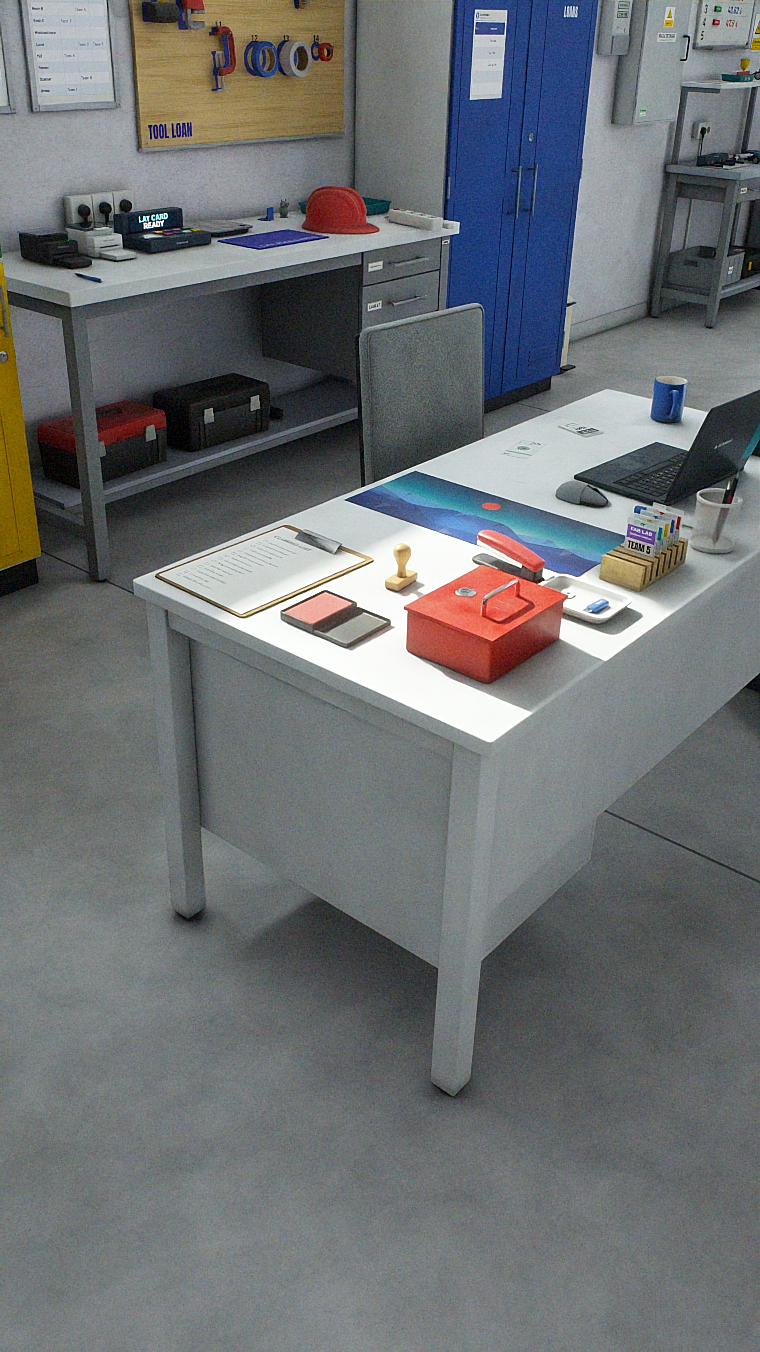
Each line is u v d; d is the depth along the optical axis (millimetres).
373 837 1903
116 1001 2123
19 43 3435
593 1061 2031
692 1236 1745
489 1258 1705
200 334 4361
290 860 2083
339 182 4655
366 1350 1584
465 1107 1939
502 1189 1806
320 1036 2064
